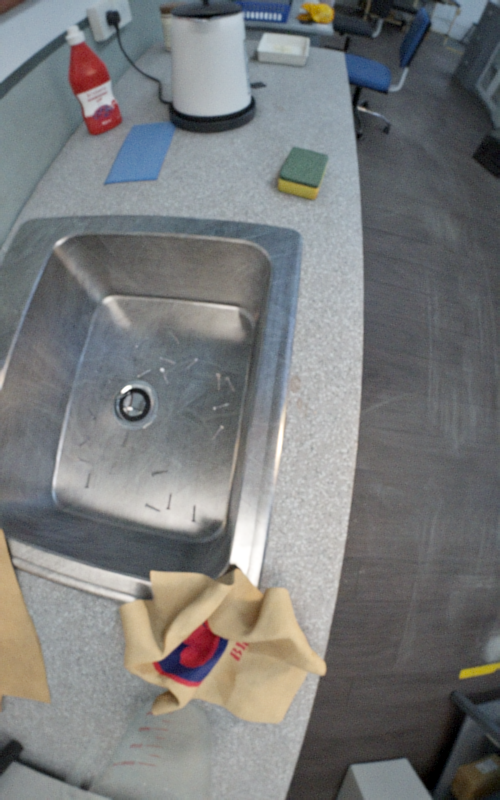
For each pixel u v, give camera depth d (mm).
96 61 347
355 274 409
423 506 1211
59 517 459
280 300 394
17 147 381
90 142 480
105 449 520
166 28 518
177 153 465
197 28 292
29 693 271
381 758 923
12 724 258
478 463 1252
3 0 177
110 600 310
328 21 1005
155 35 617
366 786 764
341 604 1122
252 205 434
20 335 390
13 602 296
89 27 378
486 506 1208
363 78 1312
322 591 320
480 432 1284
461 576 1138
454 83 2158
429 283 1454
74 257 459
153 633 265
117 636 303
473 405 1313
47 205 440
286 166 417
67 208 436
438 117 1894
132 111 505
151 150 465
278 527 337
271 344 380
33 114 379
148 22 551
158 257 468
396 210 1565
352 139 485
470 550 1164
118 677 290
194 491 508
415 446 1268
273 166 457
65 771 244
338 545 332
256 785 253
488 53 1648
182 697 227
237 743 271
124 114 503
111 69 521
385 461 1253
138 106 510
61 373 504
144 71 559
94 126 462
